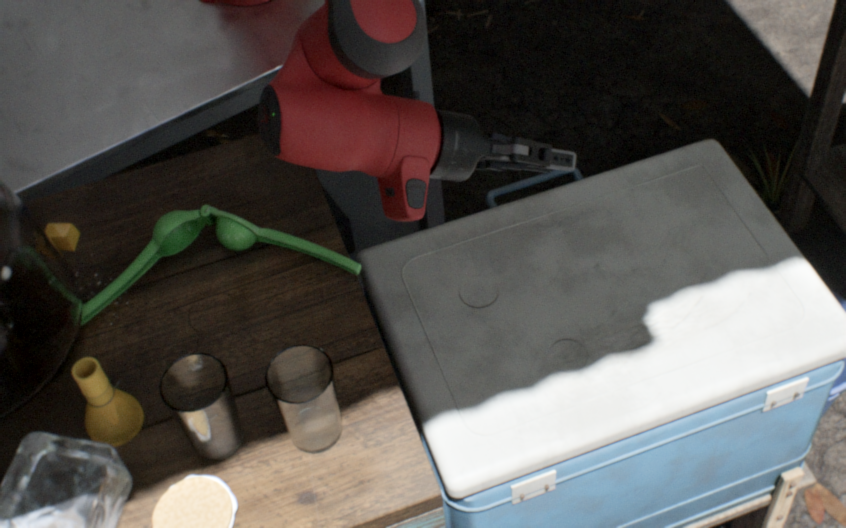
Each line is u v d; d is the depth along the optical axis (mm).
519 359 1455
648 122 2672
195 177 1430
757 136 2618
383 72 1088
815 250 2391
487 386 1432
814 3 2904
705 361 1434
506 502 1423
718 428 1484
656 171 1650
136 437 1189
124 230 1380
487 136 1253
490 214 1618
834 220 2440
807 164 2253
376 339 1249
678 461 1518
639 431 1407
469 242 1587
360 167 1163
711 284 1511
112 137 1589
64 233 1353
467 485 1354
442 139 1182
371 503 1121
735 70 2767
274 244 1349
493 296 1523
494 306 1513
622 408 1398
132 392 1226
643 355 1446
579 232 1585
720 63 2786
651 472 1513
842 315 1466
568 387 1423
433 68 2848
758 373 1421
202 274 1327
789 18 2877
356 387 1210
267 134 1150
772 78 2739
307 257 1332
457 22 2955
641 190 1628
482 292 1529
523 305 1510
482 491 1393
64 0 1802
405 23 1075
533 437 1380
